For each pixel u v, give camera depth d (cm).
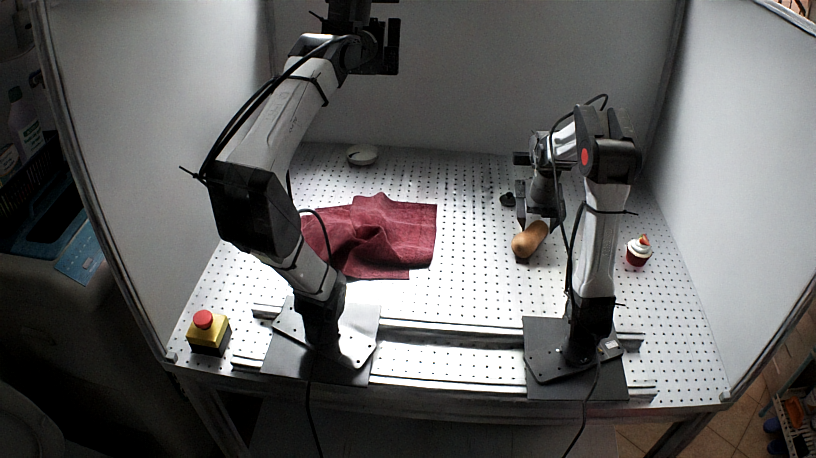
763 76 76.2
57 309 86.5
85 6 53.1
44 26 43.9
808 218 63.4
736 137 89.1
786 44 66.3
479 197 132.2
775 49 70.4
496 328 94.3
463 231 120.9
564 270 110.9
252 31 118.4
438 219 124.3
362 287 105.5
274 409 147.5
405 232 118.8
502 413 84.8
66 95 51.9
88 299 85.2
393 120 146.4
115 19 61.4
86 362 99.4
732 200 91.0
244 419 168.2
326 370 84.3
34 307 87.8
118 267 70.2
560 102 136.7
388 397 84.6
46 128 128.0
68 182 106.7
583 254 79.1
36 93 119.4
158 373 113.4
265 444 137.3
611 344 88.2
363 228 110.7
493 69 132.7
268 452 135.3
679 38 115.2
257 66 126.2
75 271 85.8
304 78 58.5
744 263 84.7
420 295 104.1
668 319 98.9
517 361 91.1
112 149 67.8
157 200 84.3
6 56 100.7
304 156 146.7
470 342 94.7
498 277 108.8
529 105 138.6
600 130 71.3
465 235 119.8
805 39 59.9
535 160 98.1
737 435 158.0
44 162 103.4
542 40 125.3
